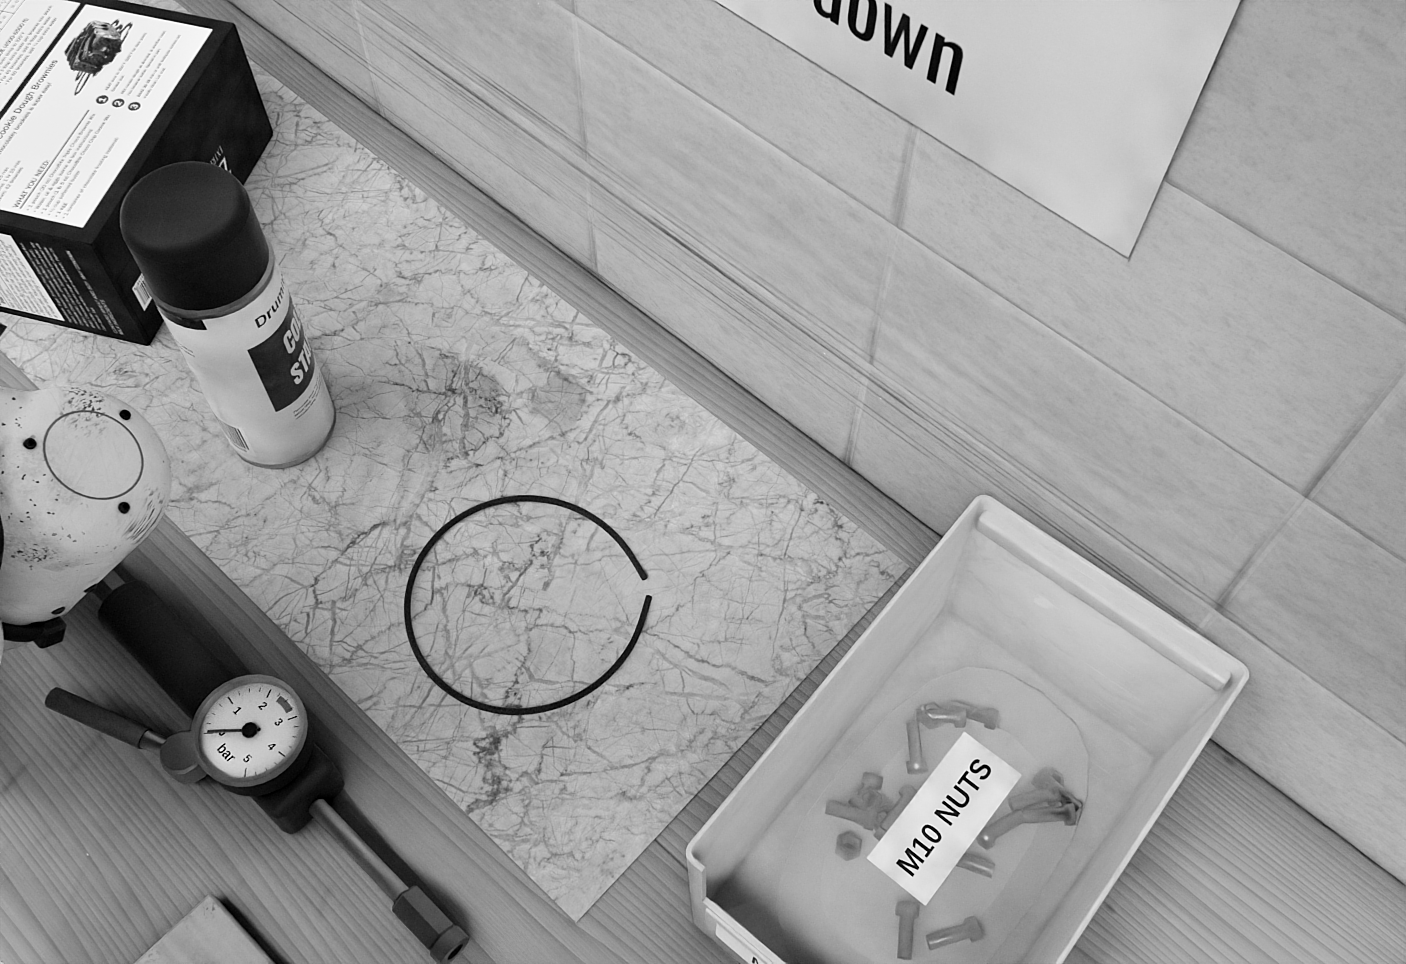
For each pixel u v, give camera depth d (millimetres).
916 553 791
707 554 789
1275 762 709
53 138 824
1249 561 620
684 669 751
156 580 780
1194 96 472
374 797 714
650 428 834
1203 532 628
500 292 889
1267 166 472
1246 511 598
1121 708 712
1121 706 711
